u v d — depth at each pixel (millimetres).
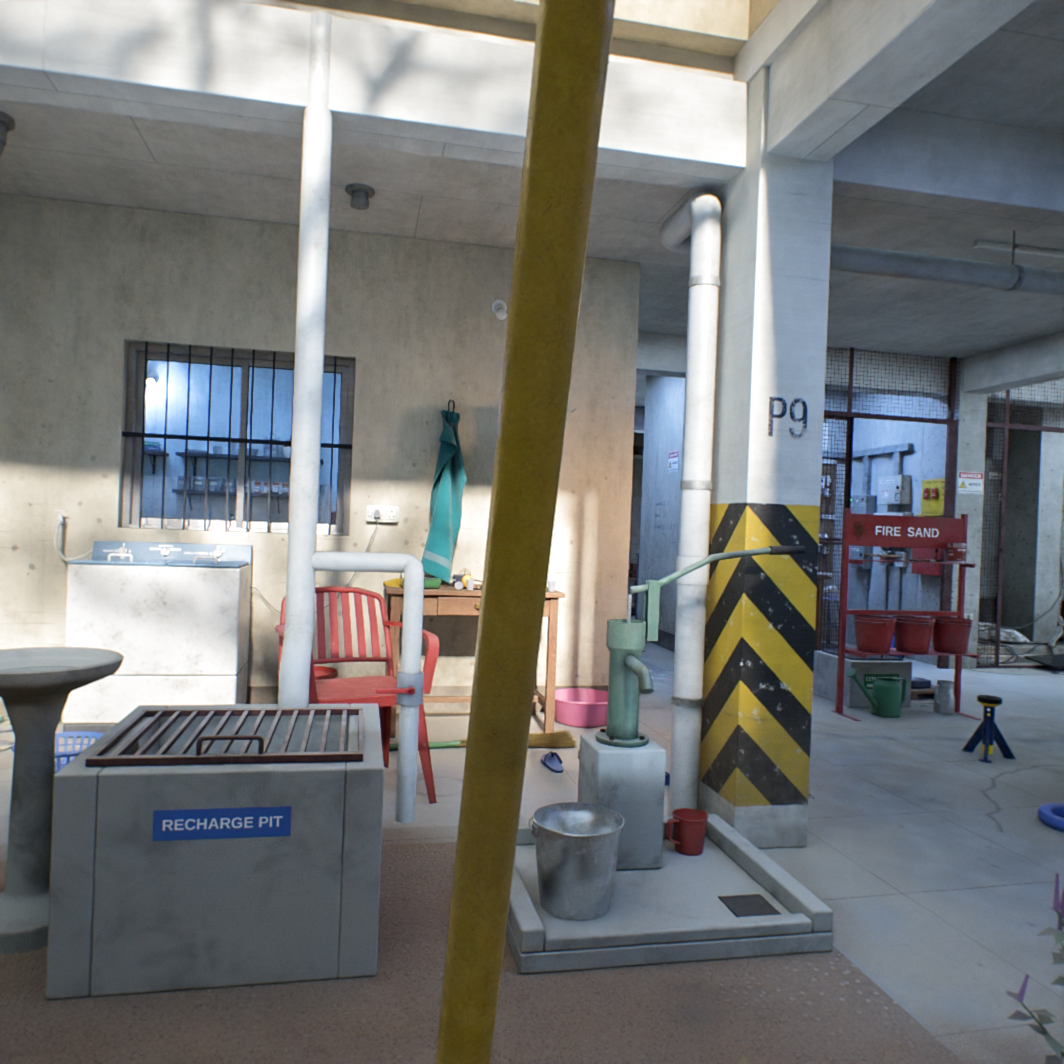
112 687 3882
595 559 4838
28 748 2053
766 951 2096
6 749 3619
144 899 1828
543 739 4032
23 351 4202
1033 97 2917
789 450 2818
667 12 2830
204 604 3962
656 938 2034
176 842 1840
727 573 2916
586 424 4817
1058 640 9230
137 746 2134
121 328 4296
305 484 2589
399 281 4586
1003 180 3112
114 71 2474
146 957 1830
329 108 2604
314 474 2607
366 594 3525
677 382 7554
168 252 4338
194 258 4365
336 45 2606
